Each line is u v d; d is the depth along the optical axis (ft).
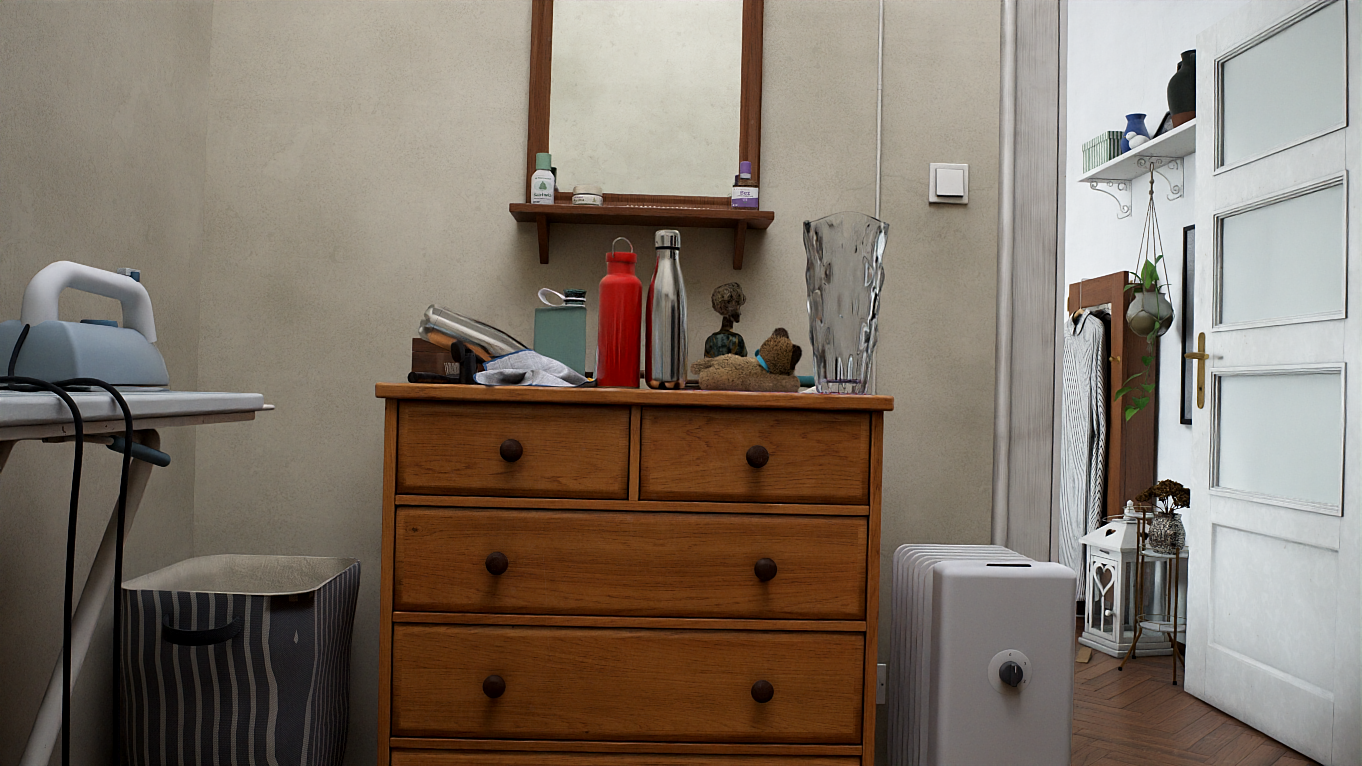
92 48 5.745
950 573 5.887
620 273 5.928
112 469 6.129
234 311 7.321
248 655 5.792
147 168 6.460
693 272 7.427
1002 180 7.429
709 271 7.430
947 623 5.880
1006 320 7.392
